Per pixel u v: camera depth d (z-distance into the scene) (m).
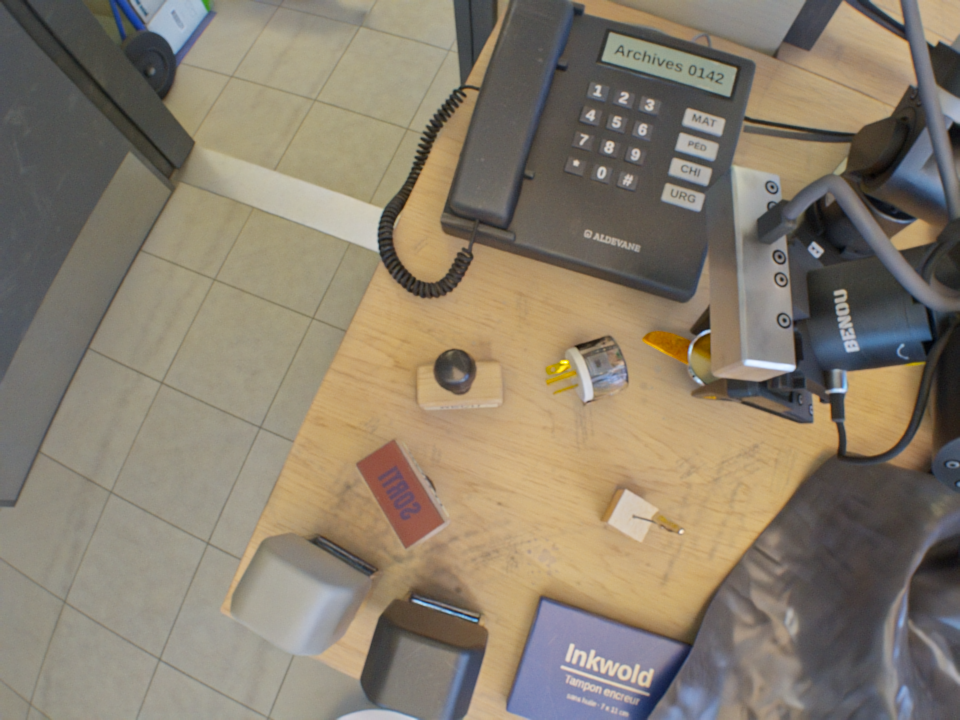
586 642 0.338
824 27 0.432
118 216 1.300
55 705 1.154
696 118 0.386
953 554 0.353
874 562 0.314
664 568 0.363
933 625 0.335
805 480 0.375
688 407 0.388
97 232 1.253
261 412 1.323
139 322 1.381
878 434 0.382
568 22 0.370
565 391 0.392
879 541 0.317
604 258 0.393
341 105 1.526
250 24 1.609
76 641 1.194
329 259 1.415
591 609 0.358
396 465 0.307
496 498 0.375
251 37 1.596
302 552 0.291
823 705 0.323
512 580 0.363
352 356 0.400
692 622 0.355
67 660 1.182
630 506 0.349
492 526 0.371
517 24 0.365
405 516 0.300
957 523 0.309
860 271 0.247
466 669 0.255
